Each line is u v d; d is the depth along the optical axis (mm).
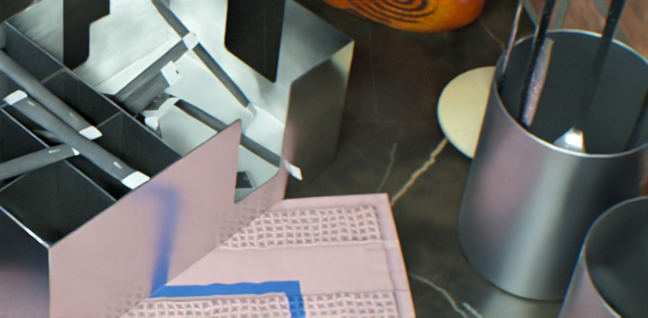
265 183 1038
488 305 1014
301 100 1008
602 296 957
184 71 1144
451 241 1046
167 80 1022
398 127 1109
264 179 1078
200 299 1018
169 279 1024
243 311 1012
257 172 1082
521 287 1009
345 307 1012
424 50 1155
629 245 924
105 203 939
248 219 1050
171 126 1110
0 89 1064
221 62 1127
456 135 1090
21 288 960
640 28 1010
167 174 949
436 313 1011
